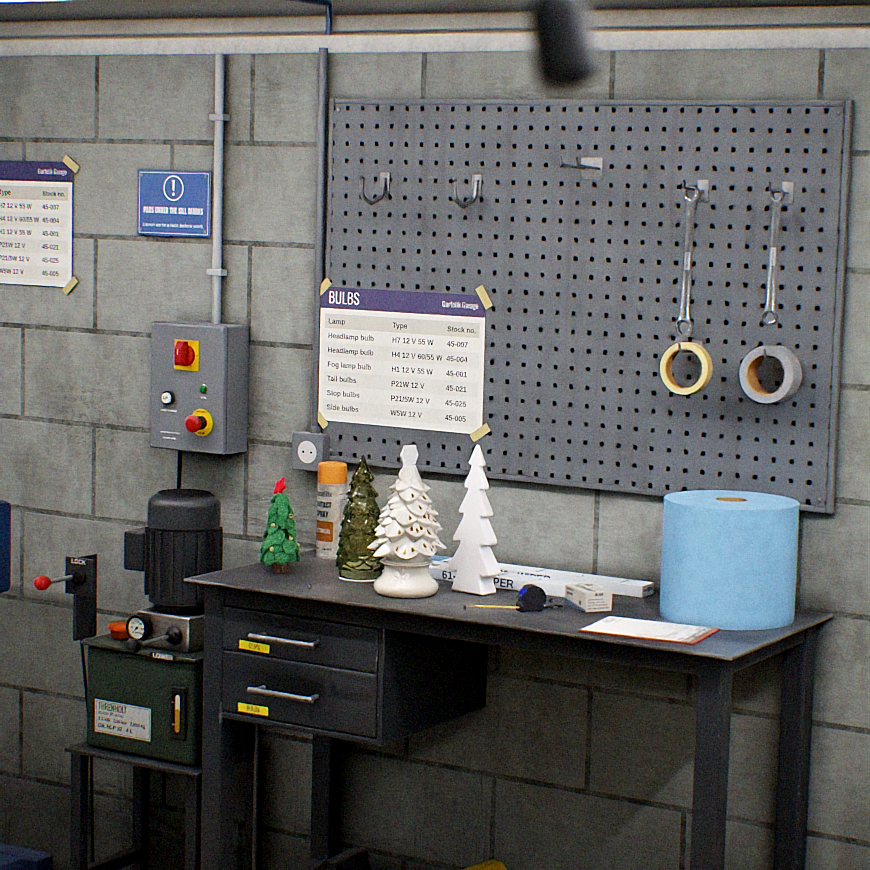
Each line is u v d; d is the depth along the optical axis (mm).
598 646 4054
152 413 5021
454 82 4650
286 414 4947
